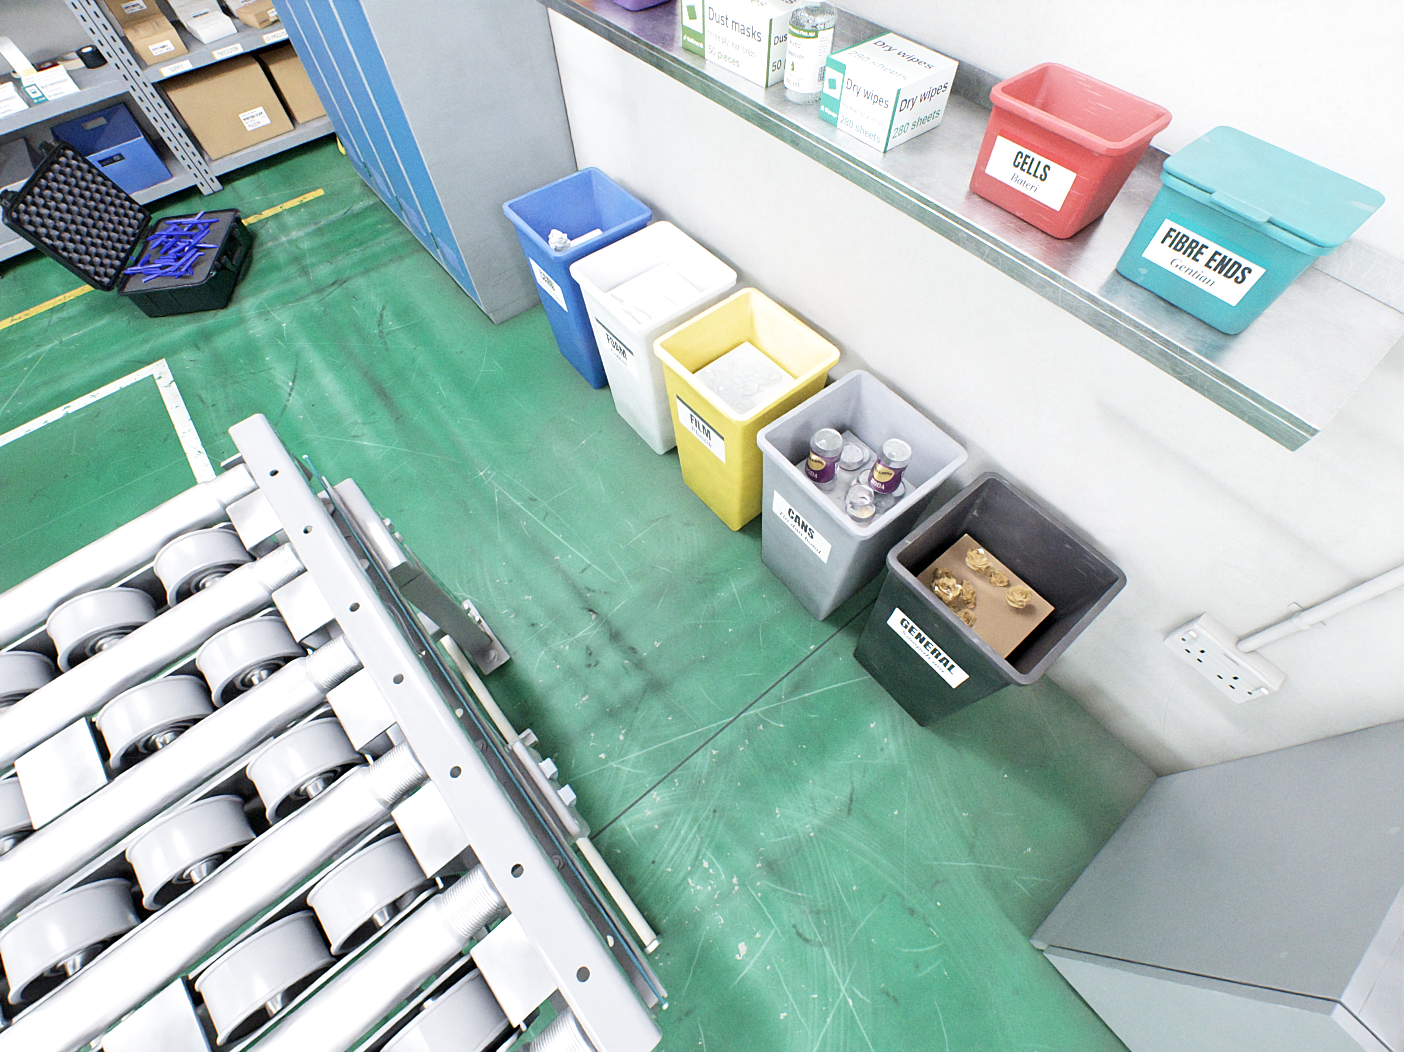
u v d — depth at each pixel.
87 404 1.949
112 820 0.607
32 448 1.857
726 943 1.179
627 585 1.581
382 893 0.588
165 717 0.663
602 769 1.350
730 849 1.264
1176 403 0.852
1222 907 0.813
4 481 1.792
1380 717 0.856
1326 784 0.848
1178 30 0.628
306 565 0.719
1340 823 0.763
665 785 1.331
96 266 2.023
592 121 1.669
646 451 1.805
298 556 0.760
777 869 1.244
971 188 0.717
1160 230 0.583
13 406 1.952
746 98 0.855
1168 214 0.570
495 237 1.871
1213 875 0.885
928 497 1.226
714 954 1.170
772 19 0.793
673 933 1.189
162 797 0.626
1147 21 0.644
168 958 0.553
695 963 1.163
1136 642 1.158
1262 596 0.905
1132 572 1.076
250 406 1.928
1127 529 1.035
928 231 1.021
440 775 0.611
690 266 1.534
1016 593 1.090
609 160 1.715
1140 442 0.928
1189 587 0.999
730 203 1.397
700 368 1.457
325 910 0.582
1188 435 0.863
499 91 1.592
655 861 1.255
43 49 2.255
